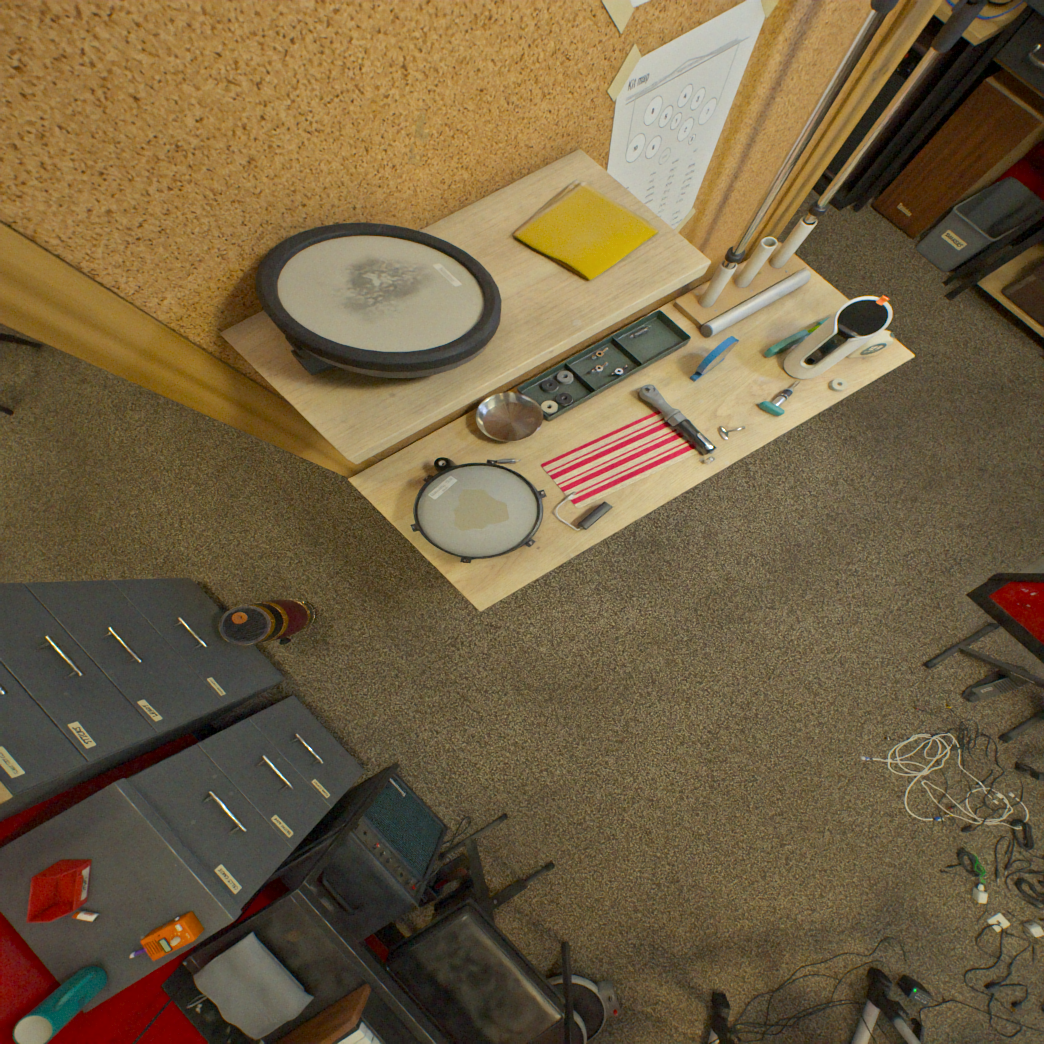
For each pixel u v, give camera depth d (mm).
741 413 862
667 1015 1442
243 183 318
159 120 265
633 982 1453
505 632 1588
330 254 365
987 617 1613
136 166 278
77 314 333
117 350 376
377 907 1146
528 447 849
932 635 1603
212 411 500
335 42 275
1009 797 1537
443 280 380
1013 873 1502
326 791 1279
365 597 1598
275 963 885
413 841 1324
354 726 1543
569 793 1523
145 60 240
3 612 964
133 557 1607
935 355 1737
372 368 346
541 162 437
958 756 1552
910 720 1565
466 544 748
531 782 1526
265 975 866
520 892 1483
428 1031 900
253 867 959
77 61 229
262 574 1604
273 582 1601
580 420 857
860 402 1710
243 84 270
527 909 1477
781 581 1621
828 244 1792
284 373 412
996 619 1599
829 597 1616
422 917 1470
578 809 1517
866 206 1815
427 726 1545
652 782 1530
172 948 821
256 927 914
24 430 1661
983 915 1489
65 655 958
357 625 1585
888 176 1643
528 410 846
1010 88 1333
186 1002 949
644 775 1533
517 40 328
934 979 1463
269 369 412
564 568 1618
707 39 411
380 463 842
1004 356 1740
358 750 1533
